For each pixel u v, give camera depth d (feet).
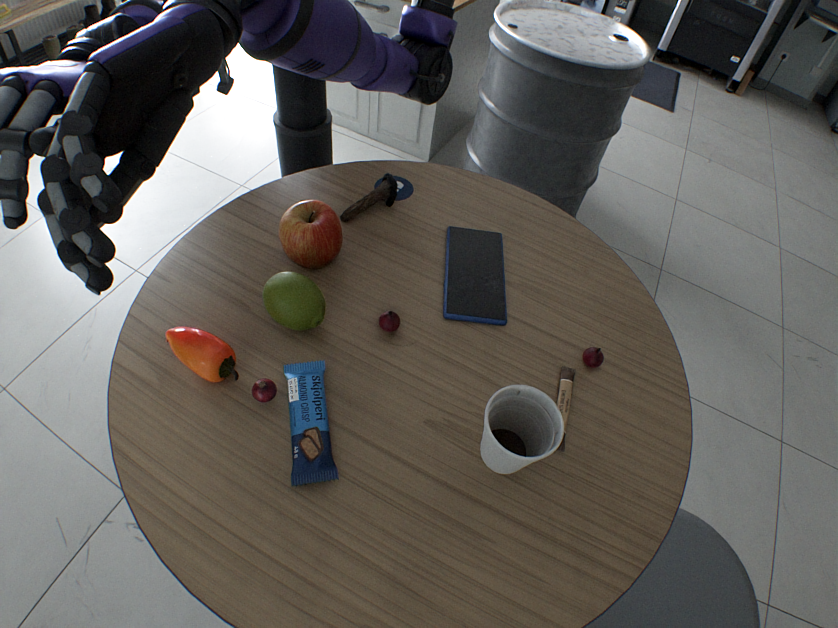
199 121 8.192
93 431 4.636
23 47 8.593
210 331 1.632
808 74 11.984
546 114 5.576
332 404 1.525
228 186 7.189
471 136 6.920
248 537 1.246
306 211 1.776
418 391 1.592
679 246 7.640
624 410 1.639
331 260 1.844
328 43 2.027
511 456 1.246
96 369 5.066
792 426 5.719
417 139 7.918
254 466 1.369
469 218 2.158
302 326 1.585
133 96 1.329
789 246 8.132
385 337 1.708
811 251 8.154
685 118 10.673
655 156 9.329
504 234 2.121
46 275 5.750
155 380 1.491
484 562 1.284
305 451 1.351
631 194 8.362
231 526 1.257
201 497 1.292
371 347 1.675
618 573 1.298
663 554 2.243
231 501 1.299
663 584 2.148
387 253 1.962
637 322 1.899
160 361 1.535
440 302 1.837
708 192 8.799
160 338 1.588
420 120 7.628
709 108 11.284
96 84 1.142
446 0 2.686
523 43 5.122
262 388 1.422
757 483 5.176
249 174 7.419
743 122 11.134
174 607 3.790
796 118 12.033
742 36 10.890
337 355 1.638
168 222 6.580
